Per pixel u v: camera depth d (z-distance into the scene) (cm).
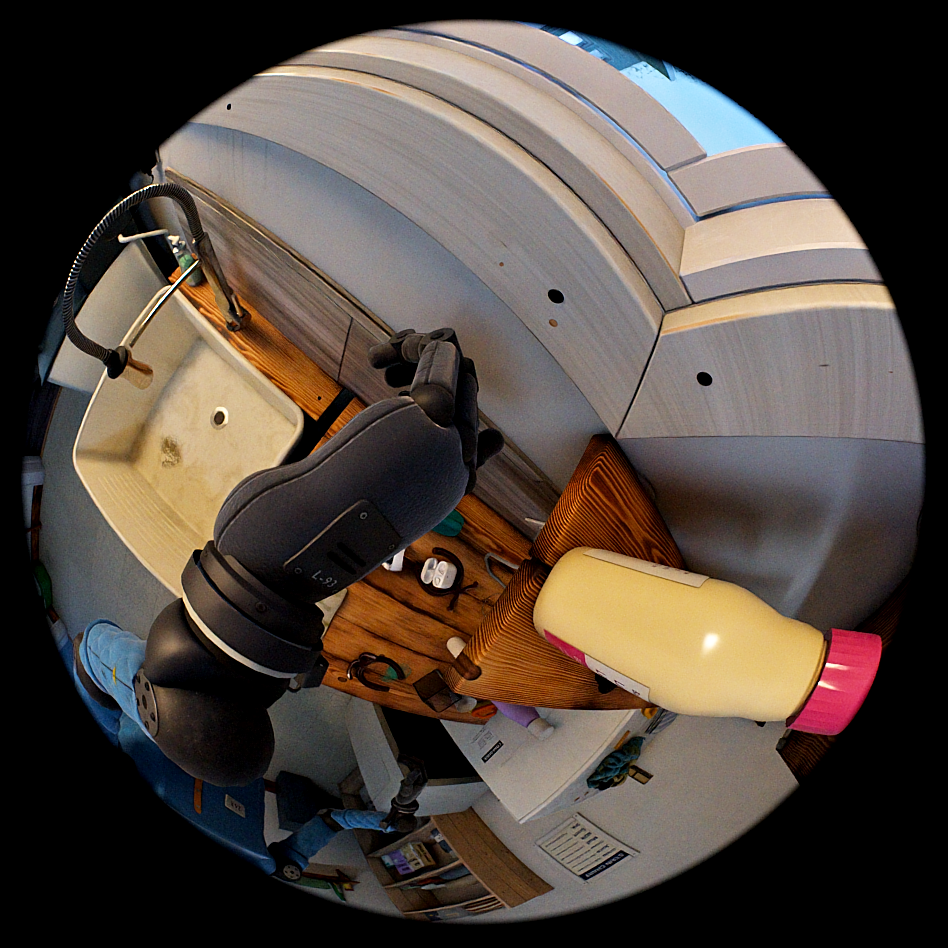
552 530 21.2
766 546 18.5
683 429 14.9
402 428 9.7
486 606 72.6
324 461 8.9
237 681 6.4
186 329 49.9
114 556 65.0
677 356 11.4
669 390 13.5
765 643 7.0
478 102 5.1
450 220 11.6
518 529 76.0
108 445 34.3
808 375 5.9
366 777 80.0
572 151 6.4
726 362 9.5
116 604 59.8
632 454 23.8
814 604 15.8
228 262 29.7
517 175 7.7
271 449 76.4
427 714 65.5
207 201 14.0
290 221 17.9
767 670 6.1
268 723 7.1
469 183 9.0
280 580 8.4
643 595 13.5
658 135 6.0
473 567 70.2
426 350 12.6
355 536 9.7
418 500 11.1
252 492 7.8
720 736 52.0
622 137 7.7
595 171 6.9
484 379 28.1
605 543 23.1
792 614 21.4
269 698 8.1
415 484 10.6
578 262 10.5
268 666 6.6
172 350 49.0
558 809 46.5
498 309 18.9
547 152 7.0
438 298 21.0
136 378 20.5
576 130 6.8
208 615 5.7
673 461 20.7
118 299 21.7
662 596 12.6
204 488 65.2
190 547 54.8
